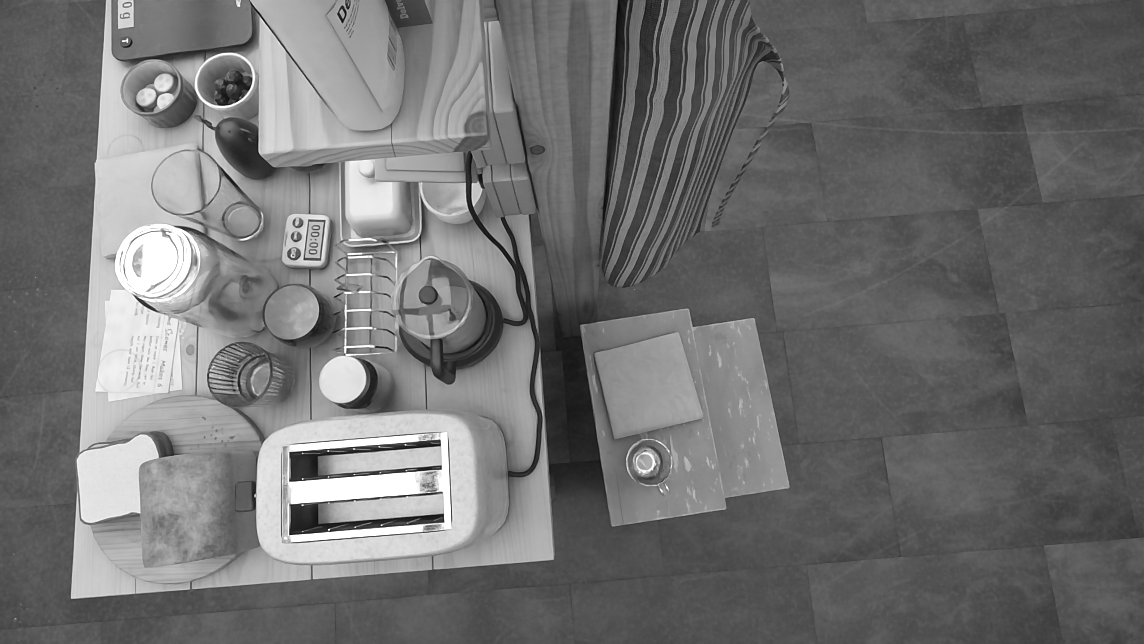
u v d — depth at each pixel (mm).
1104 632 1672
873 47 1989
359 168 920
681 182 781
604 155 742
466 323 805
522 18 502
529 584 1723
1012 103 1945
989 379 1796
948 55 1979
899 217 1888
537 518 903
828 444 1774
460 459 733
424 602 1721
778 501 1749
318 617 1720
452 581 1729
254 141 929
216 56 994
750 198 1908
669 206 834
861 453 1767
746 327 1595
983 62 1972
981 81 1961
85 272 1910
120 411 944
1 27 2067
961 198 1894
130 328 964
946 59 1977
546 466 916
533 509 906
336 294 969
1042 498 1736
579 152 730
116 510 877
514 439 924
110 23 1062
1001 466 1753
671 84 590
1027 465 1752
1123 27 1983
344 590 1731
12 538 1774
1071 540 1714
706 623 1696
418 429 740
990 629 1679
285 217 993
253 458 880
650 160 718
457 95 378
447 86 379
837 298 1848
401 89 371
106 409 945
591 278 1249
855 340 1824
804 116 1952
